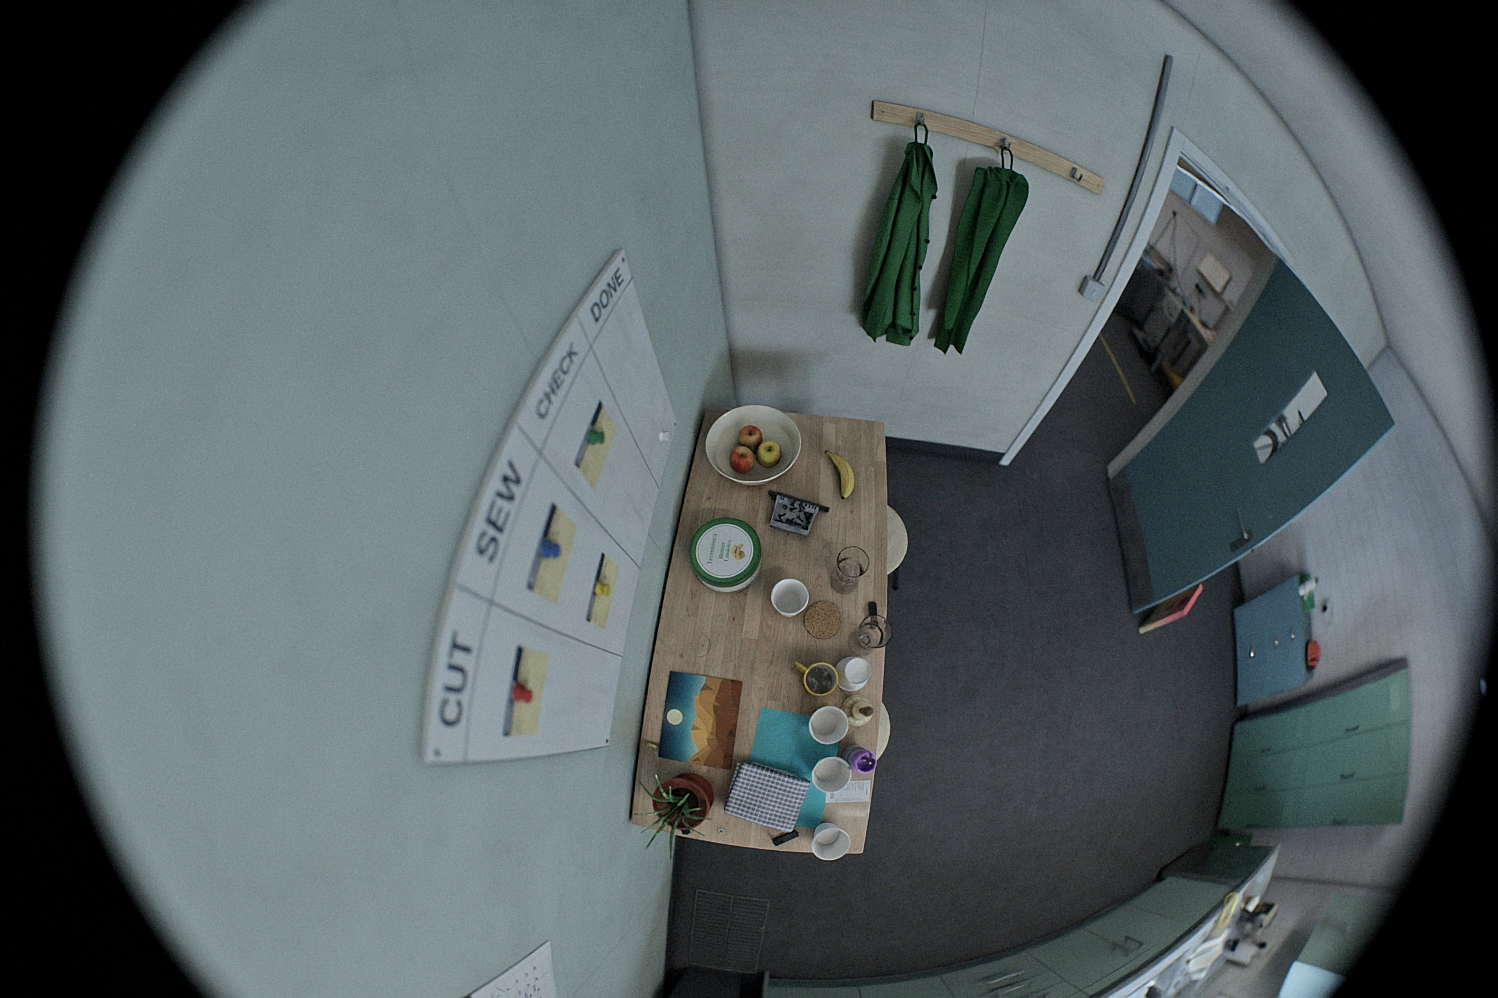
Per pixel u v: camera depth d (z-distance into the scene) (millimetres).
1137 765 1283
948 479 2082
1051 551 1880
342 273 133
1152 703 1428
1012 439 1923
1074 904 947
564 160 356
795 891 1255
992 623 1744
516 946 266
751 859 1337
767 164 909
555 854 477
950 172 818
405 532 276
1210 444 1070
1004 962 757
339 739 156
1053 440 2191
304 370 129
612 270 569
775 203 1042
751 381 1854
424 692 287
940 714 1584
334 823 105
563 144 336
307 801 86
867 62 526
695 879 1288
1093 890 957
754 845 805
